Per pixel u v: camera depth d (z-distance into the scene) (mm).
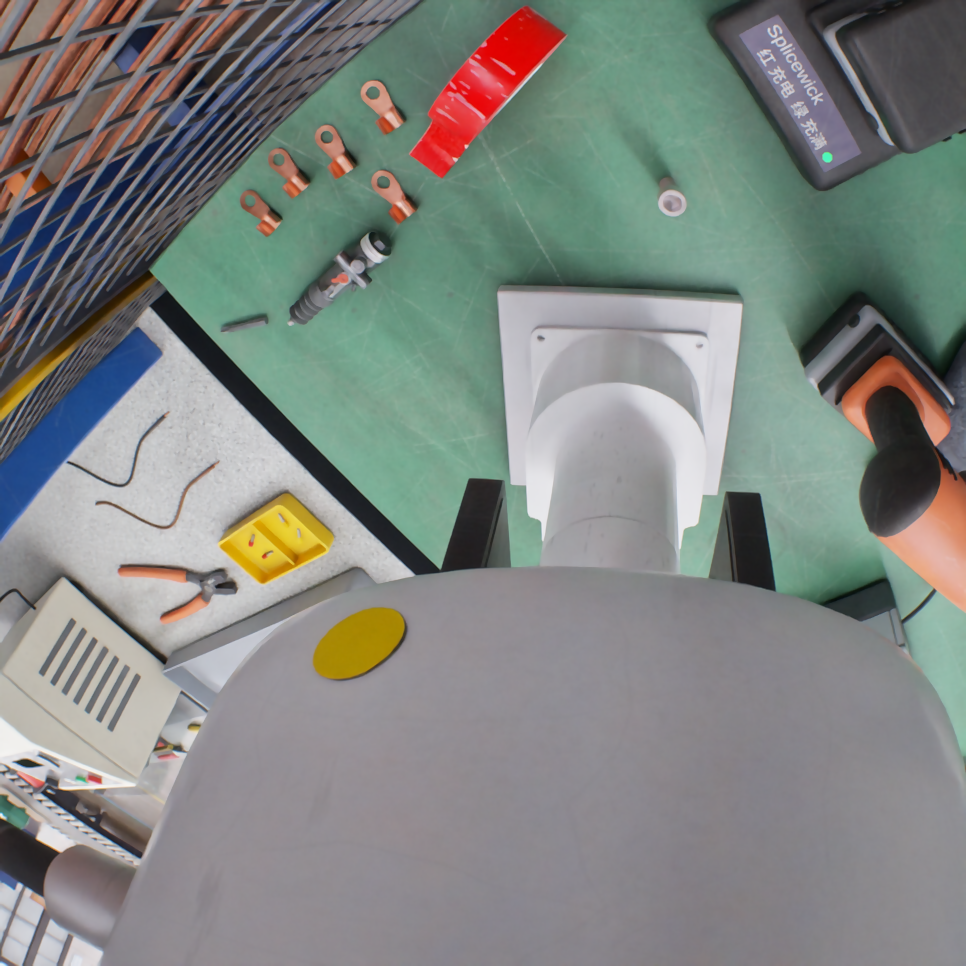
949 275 409
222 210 493
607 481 388
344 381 575
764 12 302
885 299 437
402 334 538
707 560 625
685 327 474
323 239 497
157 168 916
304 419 608
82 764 780
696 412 446
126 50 1028
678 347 479
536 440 466
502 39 313
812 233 422
